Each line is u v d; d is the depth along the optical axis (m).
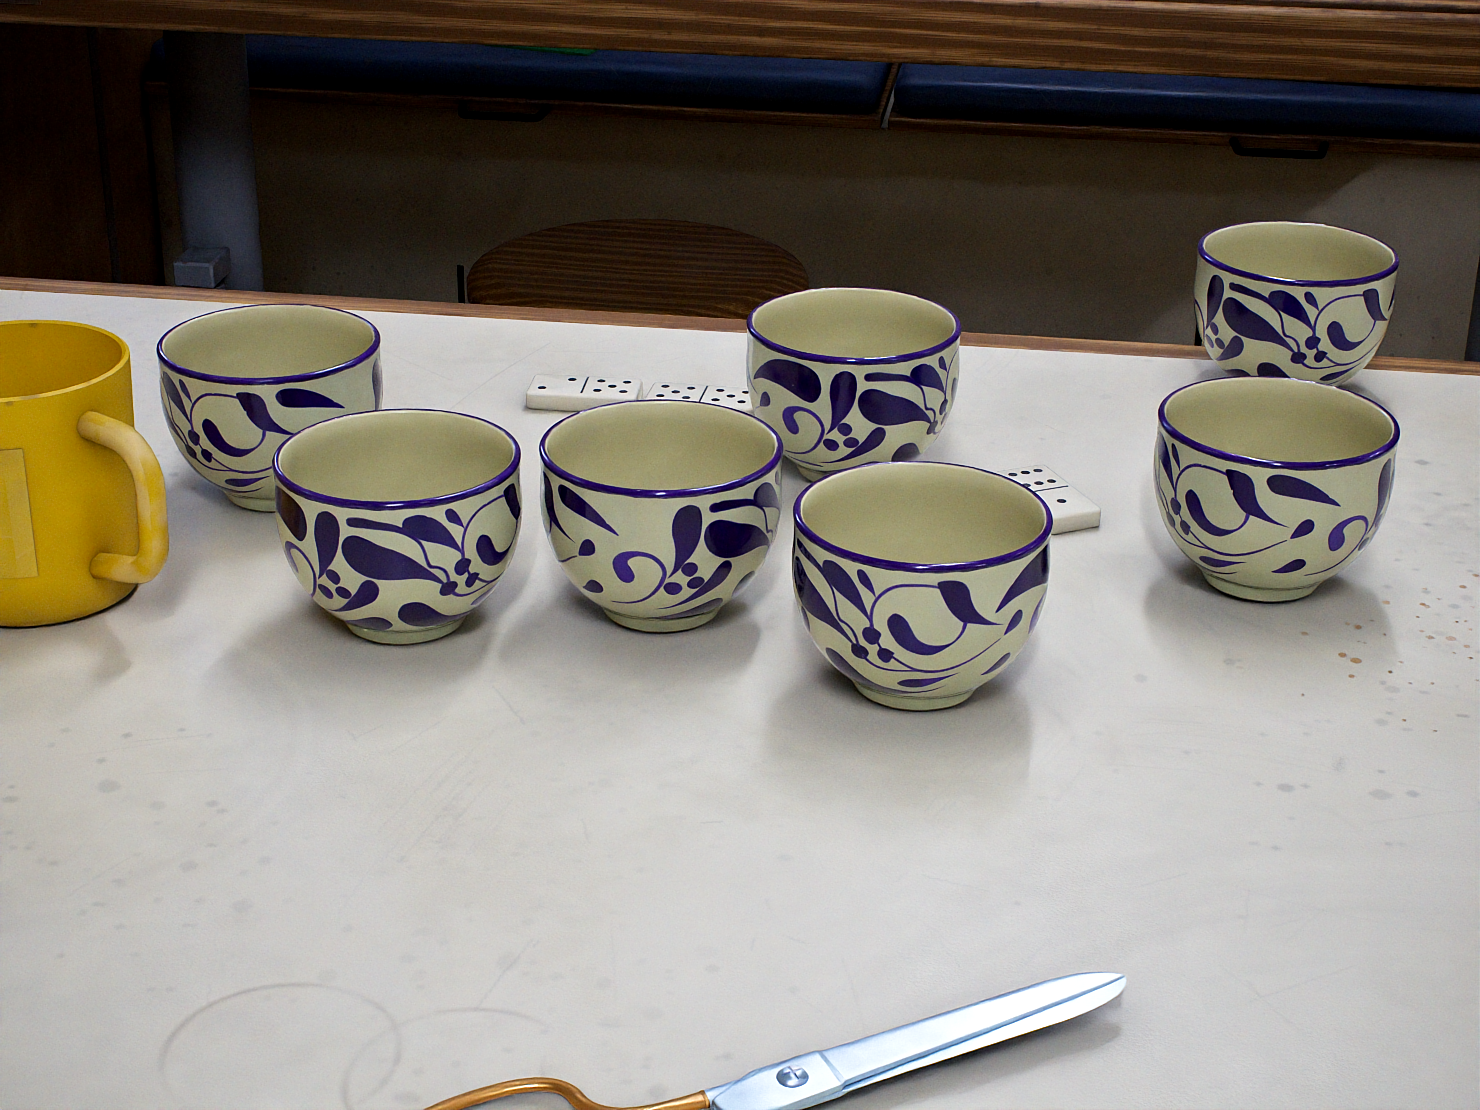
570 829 0.743
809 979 0.674
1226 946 0.690
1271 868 0.727
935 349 0.942
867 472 0.835
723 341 1.129
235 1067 0.636
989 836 0.742
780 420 0.955
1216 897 0.713
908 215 2.858
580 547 0.832
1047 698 0.821
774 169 2.858
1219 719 0.809
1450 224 2.772
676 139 2.859
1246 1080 0.635
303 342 0.984
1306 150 2.760
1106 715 0.811
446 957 0.682
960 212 2.848
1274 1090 0.632
